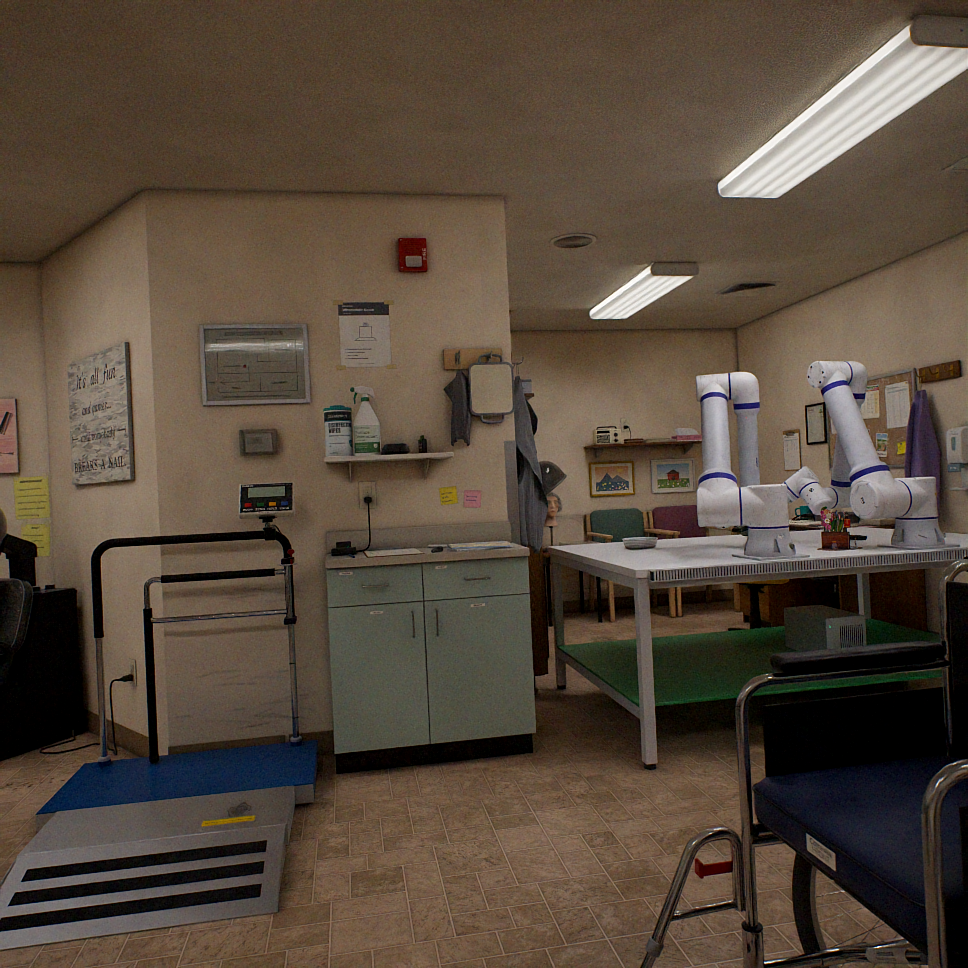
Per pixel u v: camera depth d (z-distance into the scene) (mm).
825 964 1407
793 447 6114
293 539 3318
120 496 3493
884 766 1387
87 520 3776
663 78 2530
